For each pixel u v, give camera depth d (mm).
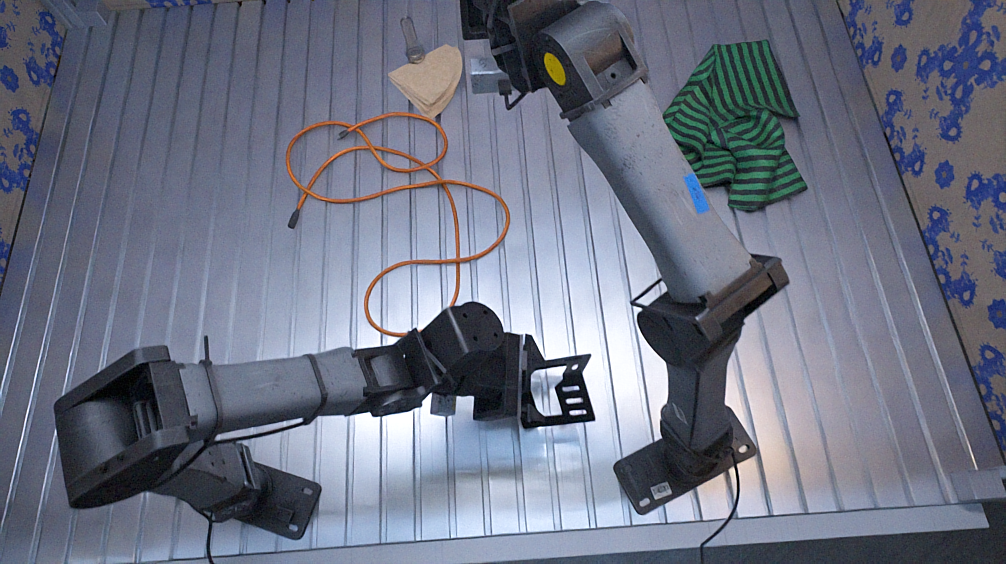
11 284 1019
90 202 1073
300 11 1223
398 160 1085
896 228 1005
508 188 1057
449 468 898
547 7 493
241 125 1124
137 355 509
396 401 658
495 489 874
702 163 1050
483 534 852
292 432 913
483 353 671
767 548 1495
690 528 849
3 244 1031
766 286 501
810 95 1108
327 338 966
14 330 988
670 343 556
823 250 995
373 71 1161
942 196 950
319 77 1160
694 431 659
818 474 868
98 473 494
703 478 855
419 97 1115
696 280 490
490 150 1087
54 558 859
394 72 1153
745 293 497
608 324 960
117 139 1130
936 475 874
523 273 997
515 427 917
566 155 1078
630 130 477
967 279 912
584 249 1009
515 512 862
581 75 464
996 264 857
